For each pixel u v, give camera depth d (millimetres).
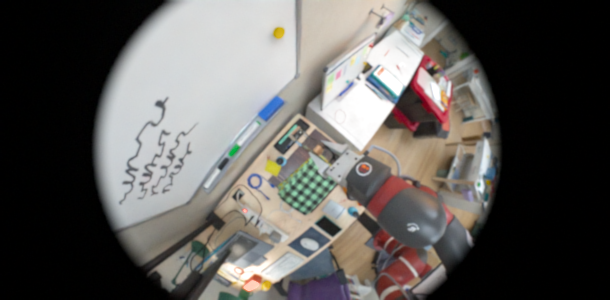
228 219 614
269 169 628
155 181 155
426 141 1393
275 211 619
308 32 228
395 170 1364
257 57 182
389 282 253
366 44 399
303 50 282
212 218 592
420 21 743
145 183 132
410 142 1392
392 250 460
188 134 179
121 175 82
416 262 267
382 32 768
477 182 609
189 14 54
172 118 131
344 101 660
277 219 616
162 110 109
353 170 185
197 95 145
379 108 658
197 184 315
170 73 88
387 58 693
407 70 687
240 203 622
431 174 1353
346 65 429
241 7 85
